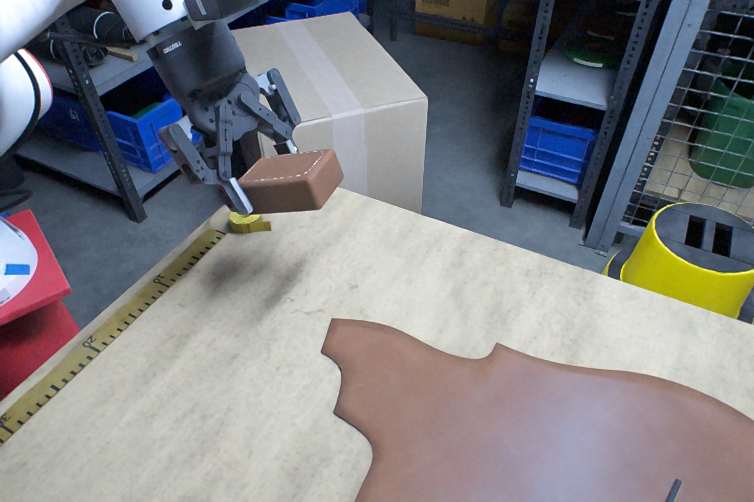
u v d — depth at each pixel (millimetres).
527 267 640
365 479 462
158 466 474
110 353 558
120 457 480
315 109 1554
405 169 1756
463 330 576
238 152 2314
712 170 1728
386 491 455
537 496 451
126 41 517
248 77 523
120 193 1918
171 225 1987
